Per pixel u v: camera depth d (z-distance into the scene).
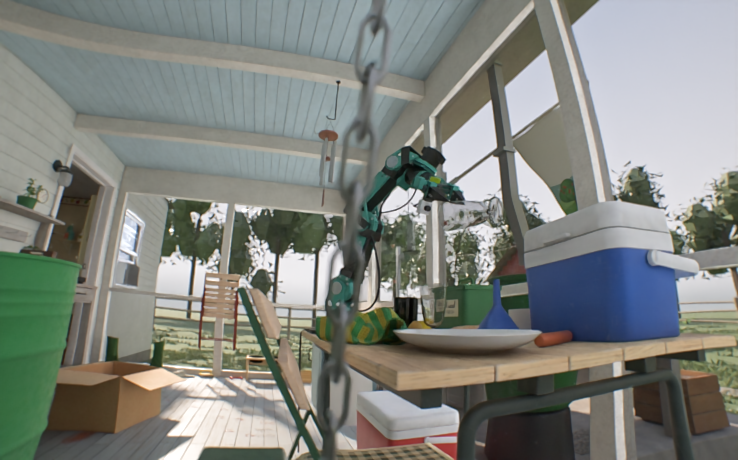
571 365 0.365
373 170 0.153
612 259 0.509
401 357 0.415
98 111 2.575
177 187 3.881
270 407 2.541
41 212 2.293
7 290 0.829
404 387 0.299
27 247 2.029
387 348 0.540
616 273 0.501
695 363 4.707
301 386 0.417
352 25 1.875
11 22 1.575
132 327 4.286
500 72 1.751
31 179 2.032
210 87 2.398
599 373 0.876
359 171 3.976
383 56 0.153
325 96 2.582
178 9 1.663
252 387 3.209
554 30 1.157
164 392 2.557
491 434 1.628
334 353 0.158
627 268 0.498
